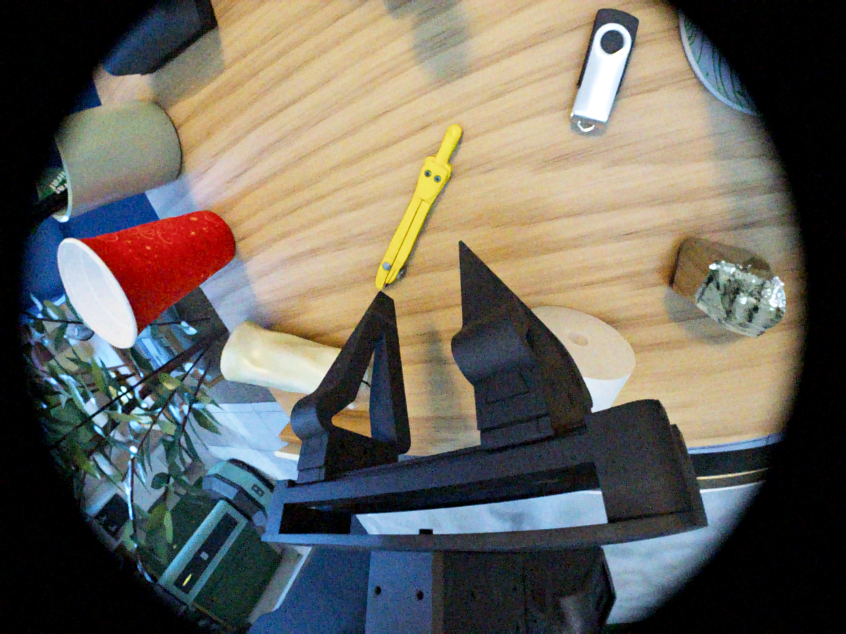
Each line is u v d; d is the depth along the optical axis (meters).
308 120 0.209
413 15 0.163
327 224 0.243
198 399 0.416
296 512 0.132
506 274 0.218
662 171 0.162
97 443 0.329
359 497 0.106
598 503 0.368
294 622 1.184
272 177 0.238
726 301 0.149
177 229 0.233
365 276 0.254
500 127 0.178
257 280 0.293
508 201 0.196
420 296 0.247
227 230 0.271
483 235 0.210
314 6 0.174
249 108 0.217
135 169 0.220
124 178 0.215
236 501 2.127
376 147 0.204
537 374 0.083
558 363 0.115
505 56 0.160
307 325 0.301
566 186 0.182
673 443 0.060
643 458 0.059
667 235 0.176
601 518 0.380
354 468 0.132
